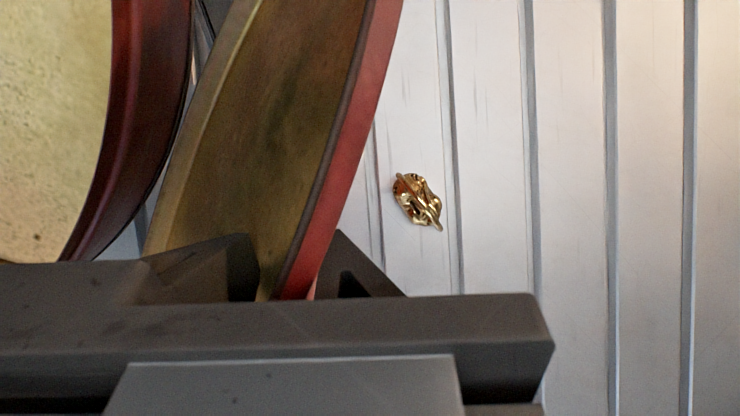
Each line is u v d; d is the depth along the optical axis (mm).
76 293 54
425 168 284
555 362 301
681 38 272
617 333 298
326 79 105
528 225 301
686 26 279
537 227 290
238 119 154
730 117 278
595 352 299
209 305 51
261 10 159
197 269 75
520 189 285
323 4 116
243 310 50
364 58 79
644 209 286
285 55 130
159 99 159
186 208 189
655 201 286
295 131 113
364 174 286
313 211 80
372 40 80
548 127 280
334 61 104
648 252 290
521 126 280
